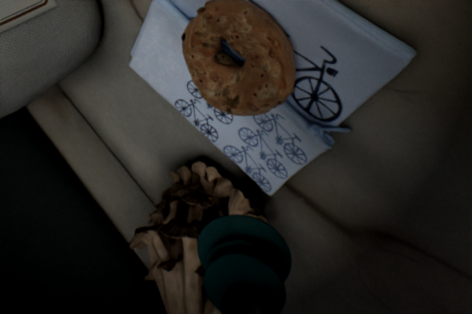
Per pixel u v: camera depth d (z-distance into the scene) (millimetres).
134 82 444
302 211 343
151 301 463
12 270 436
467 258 257
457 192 245
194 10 329
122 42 430
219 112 346
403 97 246
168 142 444
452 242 260
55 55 381
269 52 257
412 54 224
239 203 339
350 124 278
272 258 126
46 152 531
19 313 415
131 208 508
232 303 115
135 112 467
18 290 427
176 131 425
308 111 290
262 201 373
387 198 281
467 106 223
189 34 305
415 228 275
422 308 296
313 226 341
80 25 397
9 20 344
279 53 256
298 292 389
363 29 237
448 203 252
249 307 113
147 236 407
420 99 239
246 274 121
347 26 241
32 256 451
